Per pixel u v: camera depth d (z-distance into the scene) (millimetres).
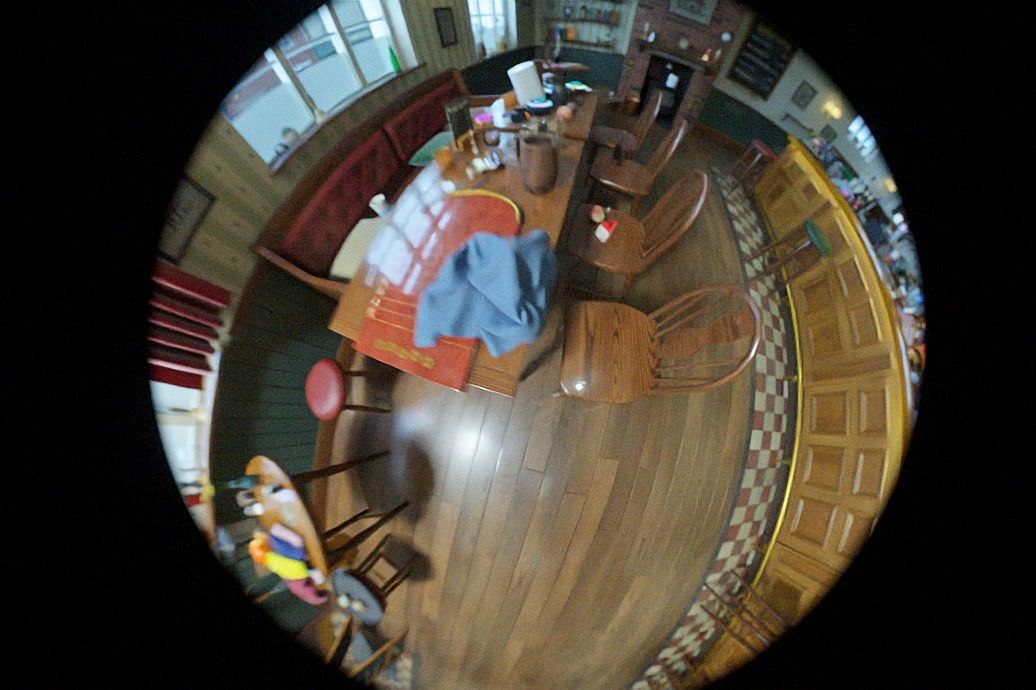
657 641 552
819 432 707
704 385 488
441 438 1103
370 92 559
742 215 1647
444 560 866
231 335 386
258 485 318
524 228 589
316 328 891
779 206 1277
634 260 899
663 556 846
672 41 1029
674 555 839
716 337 480
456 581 816
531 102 783
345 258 774
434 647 557
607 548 897
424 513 962
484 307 495
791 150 904
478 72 1250
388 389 1176
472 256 510
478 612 733
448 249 549
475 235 516
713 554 797
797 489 707
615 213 982
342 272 772
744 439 1040
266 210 428
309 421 867
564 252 1427
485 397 1171
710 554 801
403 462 1052
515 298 444
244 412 448
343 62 375
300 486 428
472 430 1119
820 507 461
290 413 731
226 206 247
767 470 946
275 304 606
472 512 979
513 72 678
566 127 793
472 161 704
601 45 1571
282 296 639
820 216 790
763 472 947
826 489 476
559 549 908
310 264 700
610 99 1593
